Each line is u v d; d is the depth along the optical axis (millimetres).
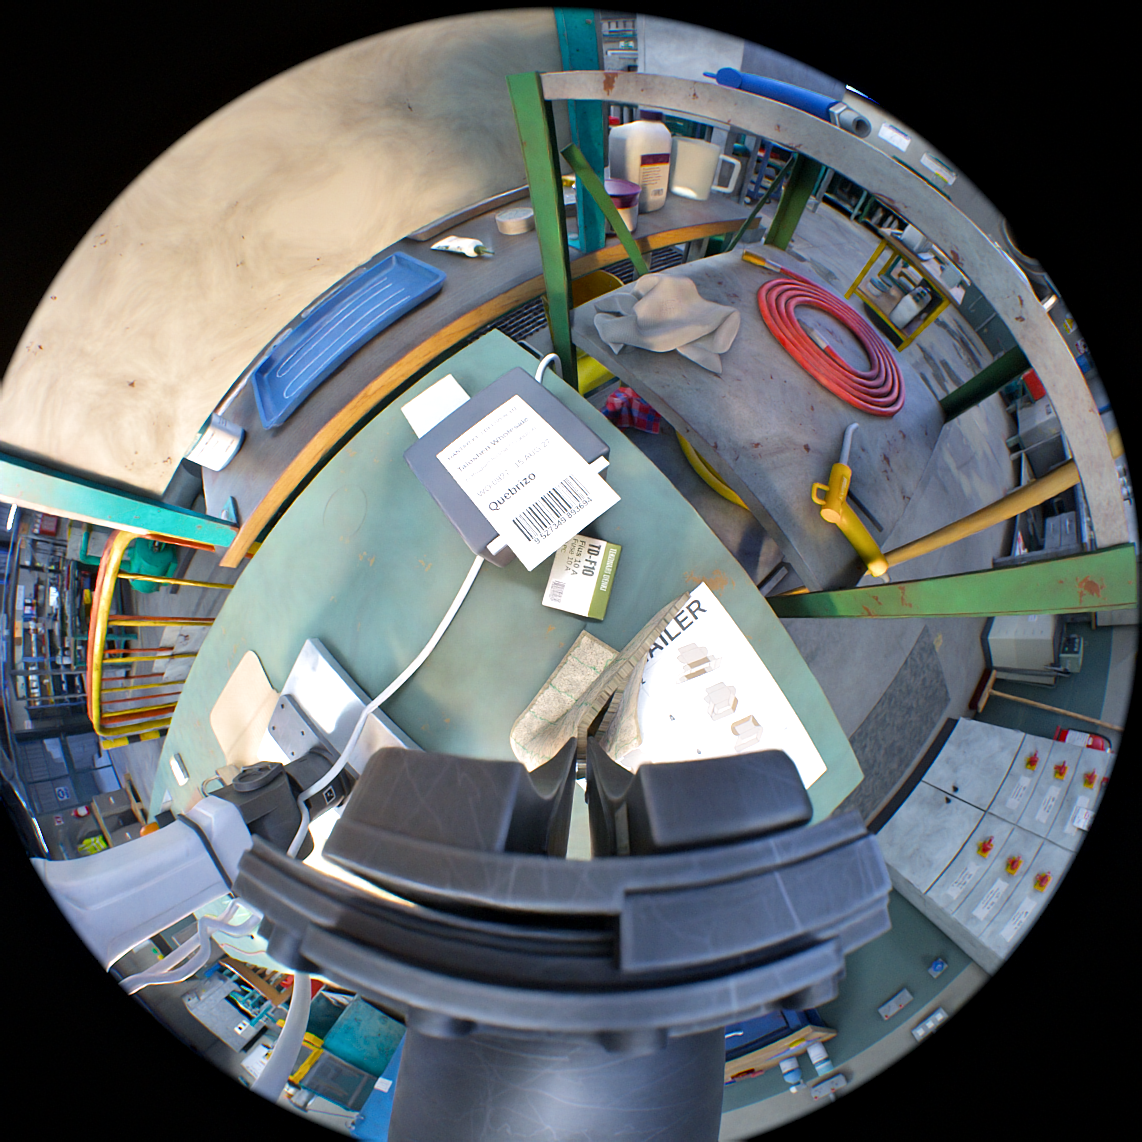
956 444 950
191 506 1238
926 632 947
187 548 1352
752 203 1227
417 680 294
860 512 305
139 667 1515
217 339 142
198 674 337
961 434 940
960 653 895
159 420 143
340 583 311
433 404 287
